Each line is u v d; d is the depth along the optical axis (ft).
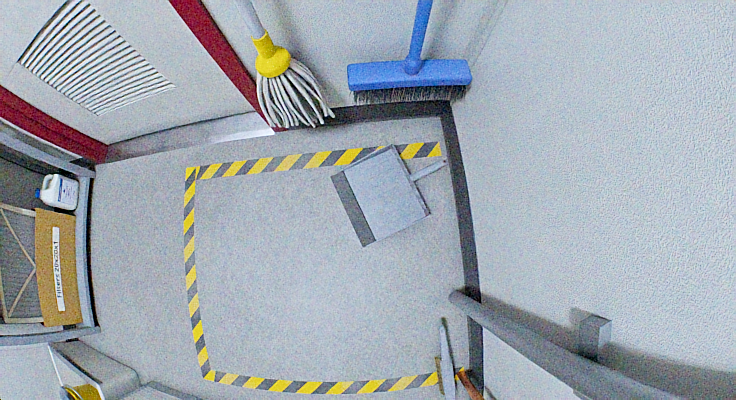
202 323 2.248
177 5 0.977
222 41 1.354
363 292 2.389
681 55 0.324
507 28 1.281
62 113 1.637
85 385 1.257
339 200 2.614
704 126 0.295
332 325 2.300
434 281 2.413
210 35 1.275
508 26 1.265
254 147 2.756
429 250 2.490
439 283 2.407
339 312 2.336
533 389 1.073
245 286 2.380
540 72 1.083
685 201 0.383
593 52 0.707
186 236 2.493
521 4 1.080
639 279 0.546
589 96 0.787
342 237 2.523
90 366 1.412
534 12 0.998
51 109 1.460
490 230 1.874
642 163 0.564
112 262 2.354
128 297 2.249
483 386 1.821
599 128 0.761
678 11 0.274
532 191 1.294
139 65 1.607
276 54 1.389
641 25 0.442
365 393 2.101
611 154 0.712
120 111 2.109
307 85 1.701
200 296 2.329
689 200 0.367
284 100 1.700
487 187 1.890
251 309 2.320
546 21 0.933
